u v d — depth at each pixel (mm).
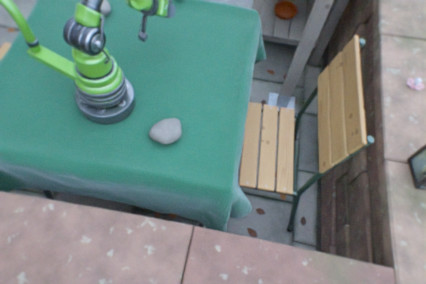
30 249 953
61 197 1771
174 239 988
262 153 1462
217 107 1194
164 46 1316
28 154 1050
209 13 1419
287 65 2321
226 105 1203
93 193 1186
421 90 1325
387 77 1346
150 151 1095
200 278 944
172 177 1039
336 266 989
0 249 950
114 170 1045
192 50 1318
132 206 1772
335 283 967
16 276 921
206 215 1163
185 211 1179
